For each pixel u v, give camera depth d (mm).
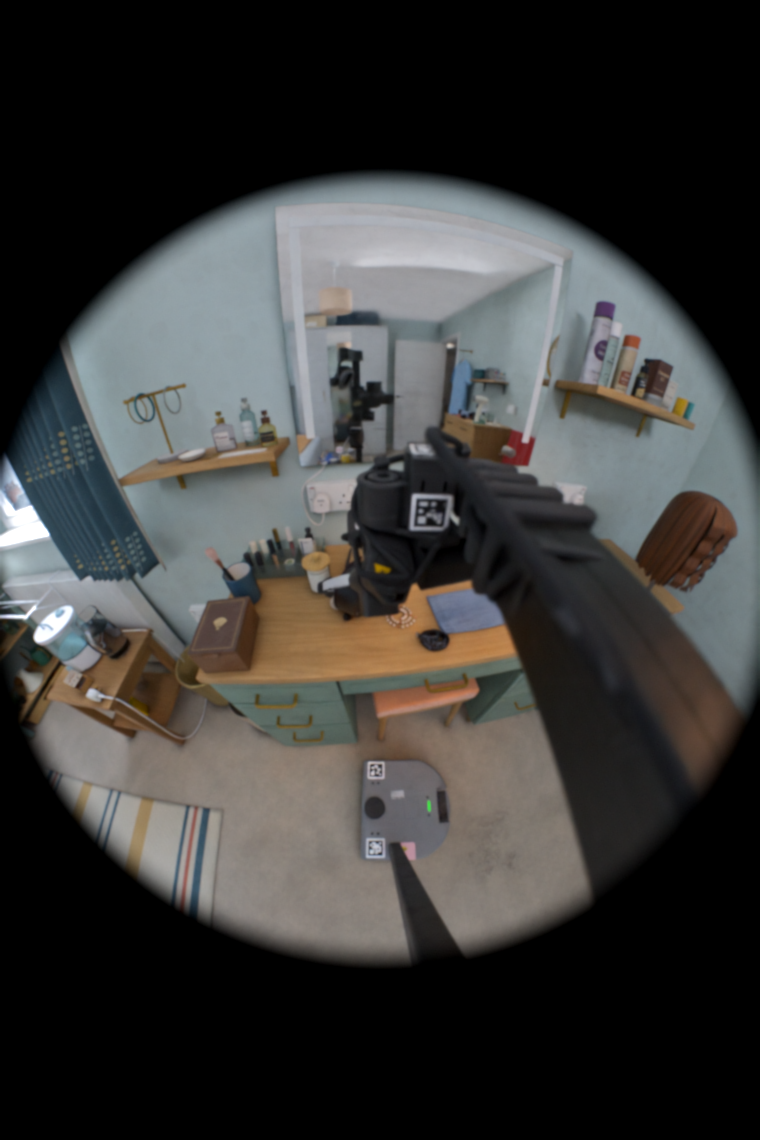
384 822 656
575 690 64
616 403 566
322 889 561
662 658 50
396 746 988
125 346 373
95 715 702
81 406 311
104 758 760
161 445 554
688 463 753
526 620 96
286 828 714
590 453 718
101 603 766
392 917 497
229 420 556
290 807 776
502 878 570
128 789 694
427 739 1010
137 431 512
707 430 644
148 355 405
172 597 920
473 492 70
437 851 667
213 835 647
